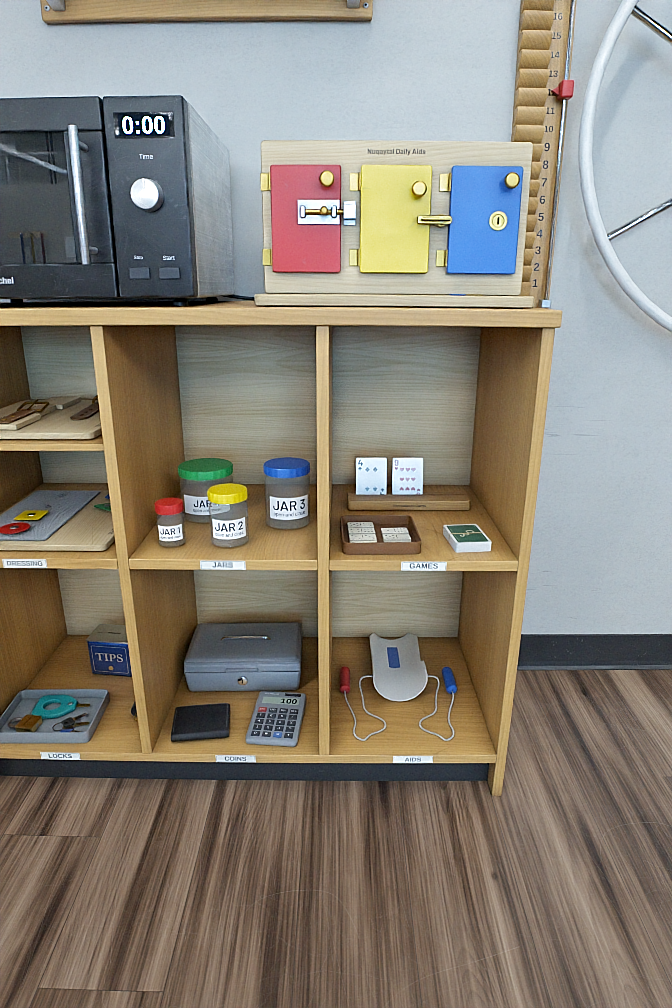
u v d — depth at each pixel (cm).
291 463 115.4
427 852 107.4
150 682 115.5
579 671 159.0
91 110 82.9
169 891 99.8
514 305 92.3
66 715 125.6
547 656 159.0
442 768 122.3
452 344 132.9
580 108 119.3
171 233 88.1
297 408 137.4
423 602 152.9
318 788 121.4
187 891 99.8
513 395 106.9
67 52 116.0
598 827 112.2
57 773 122.9
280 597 152.4
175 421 132.7
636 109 119.3
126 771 122.6
